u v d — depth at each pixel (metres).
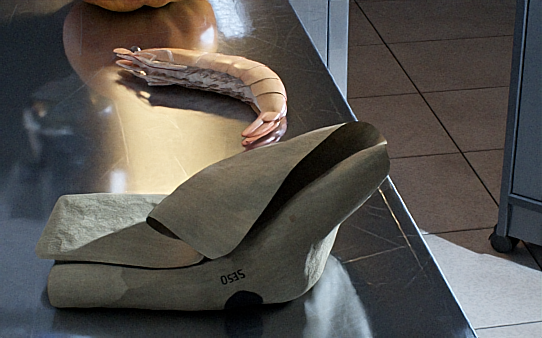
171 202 0.507
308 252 0.499
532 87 2.033
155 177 0.609
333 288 0.520
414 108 2.783
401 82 2.912
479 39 3.154
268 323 0.498
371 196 0.591
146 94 0.698
